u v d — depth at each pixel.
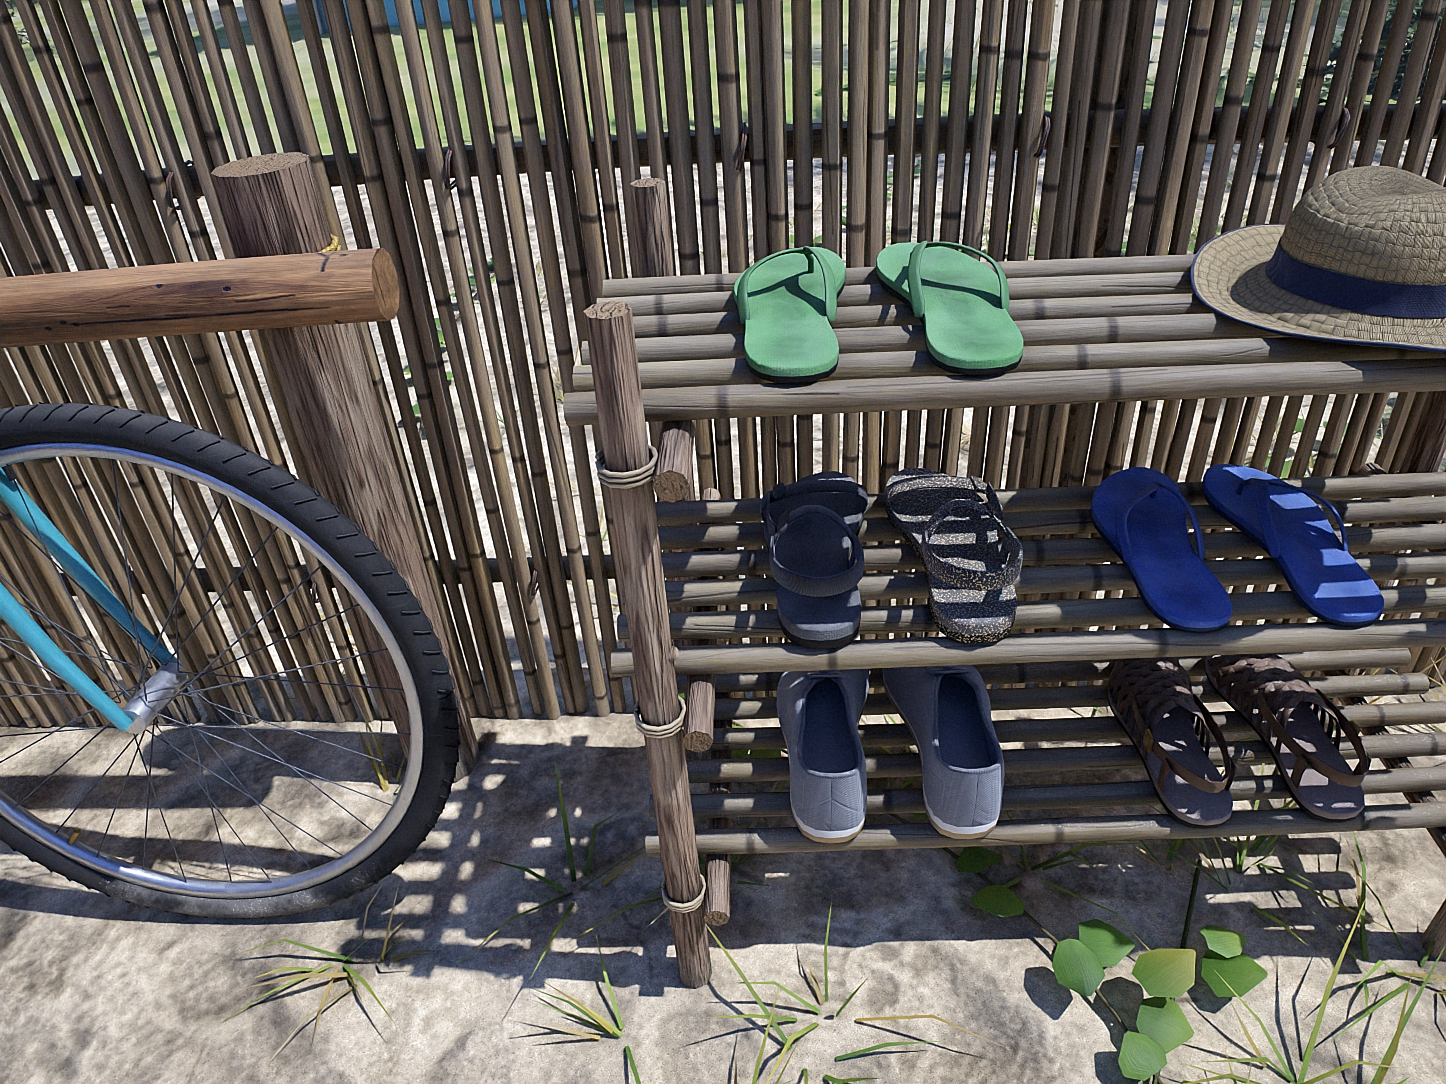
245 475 0.903
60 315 0.900
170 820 1.345
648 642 0.805
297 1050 1.060
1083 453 1.206
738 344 0.812
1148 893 1.164
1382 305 0.736
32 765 1.444
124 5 0.932
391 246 1.070
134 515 1.284
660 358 0.817
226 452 0.901
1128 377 0.717
